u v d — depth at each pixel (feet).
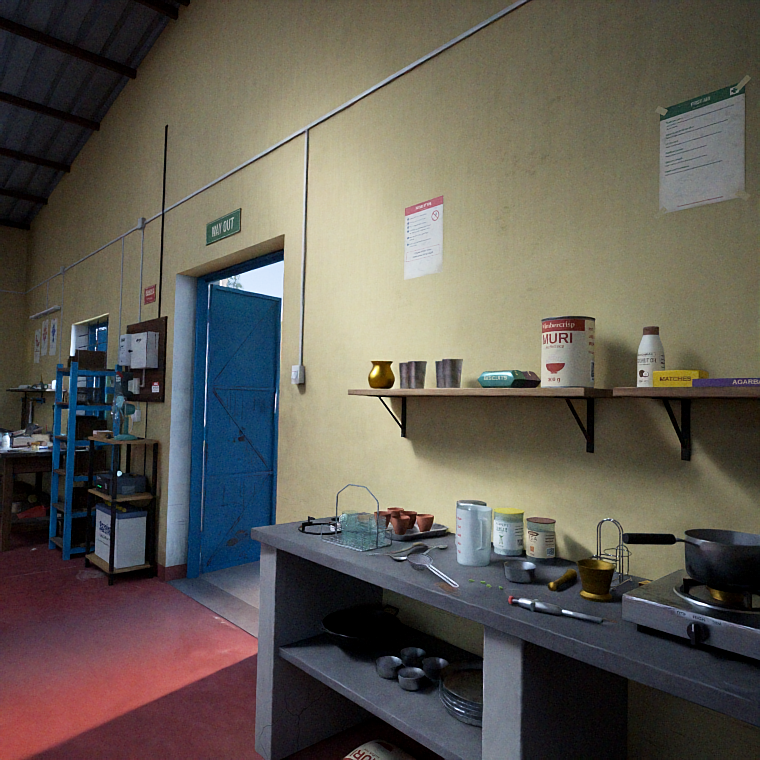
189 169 13.166
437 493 7.195
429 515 7.008
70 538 14.852
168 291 13.774
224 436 14.165
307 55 9.767
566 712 4.632
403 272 7.812
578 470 5.811
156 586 12.874
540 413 6.161
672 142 5.258
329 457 8.855
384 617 7.132
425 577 5.140
